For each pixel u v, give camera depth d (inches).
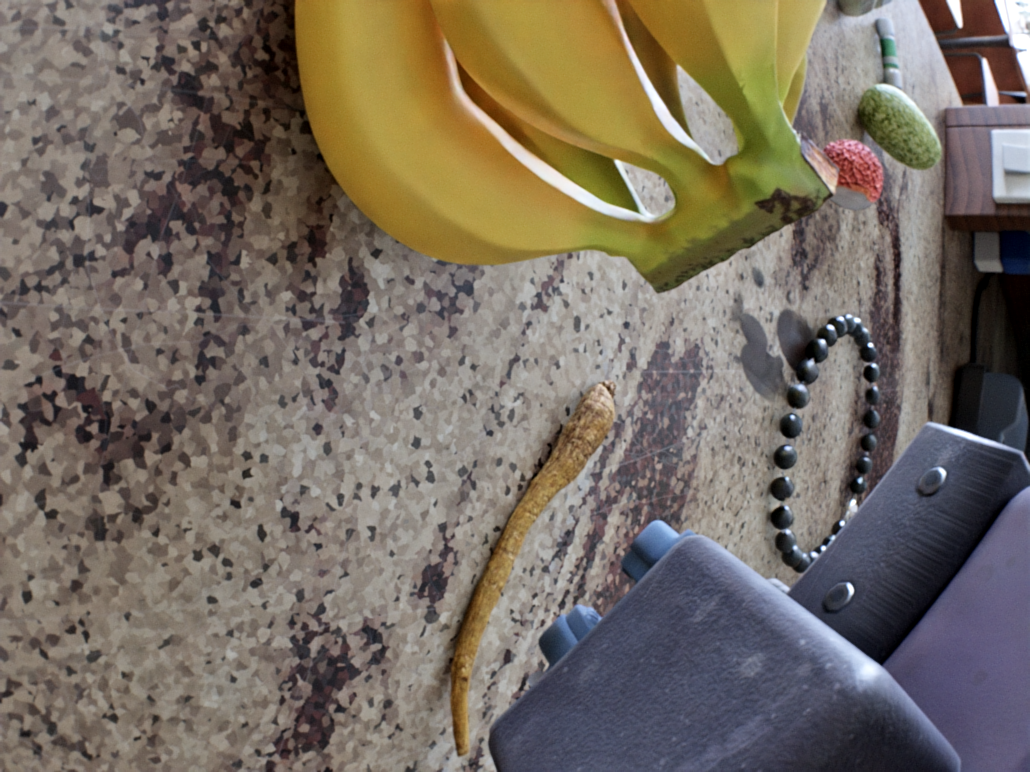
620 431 10.38
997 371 31.34
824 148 14.27
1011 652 2.26
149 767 5.96
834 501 16.05
